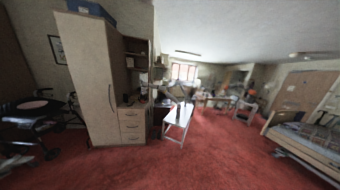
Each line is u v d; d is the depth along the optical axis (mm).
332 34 1160
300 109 2446
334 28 1049
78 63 763
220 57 3165
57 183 759
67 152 1046
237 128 2145
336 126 1887
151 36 1218
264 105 3283
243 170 1111
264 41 1635
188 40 2045
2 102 877
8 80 907
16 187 687
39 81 1138
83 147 1142
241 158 1290
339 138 966
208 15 1160
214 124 2204
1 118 787
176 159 1153
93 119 977
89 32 703
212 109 3266
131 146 1262
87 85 842
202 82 4870
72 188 744
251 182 981
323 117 2064
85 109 920
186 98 1917
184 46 2487
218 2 942
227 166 1141
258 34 1438
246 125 2361
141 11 1097
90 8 689
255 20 1134
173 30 1668
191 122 2163
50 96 1140
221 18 1184
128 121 1074
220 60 3621
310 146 1020
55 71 1137
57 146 1101
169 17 1298
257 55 2444
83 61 766
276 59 2553
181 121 1323
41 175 794
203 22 1320
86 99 886
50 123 1021
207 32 1591
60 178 797
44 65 1090
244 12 1030
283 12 948
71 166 908
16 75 961
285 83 2799
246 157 1318
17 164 790
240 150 1445
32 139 1124
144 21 1141
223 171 1070
